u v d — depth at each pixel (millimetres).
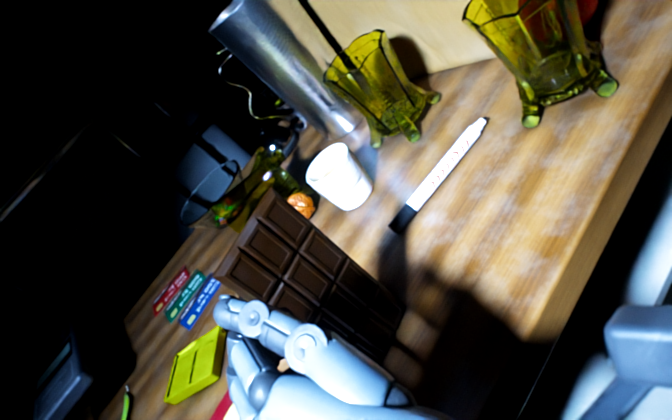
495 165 441
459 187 455
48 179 1179
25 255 1095
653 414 668
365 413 185
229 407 460
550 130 422
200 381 511
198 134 1347
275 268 313
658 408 669
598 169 360
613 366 522
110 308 1203
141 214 1248
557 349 574
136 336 742
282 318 227
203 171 1355
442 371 338
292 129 873
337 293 348
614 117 383
